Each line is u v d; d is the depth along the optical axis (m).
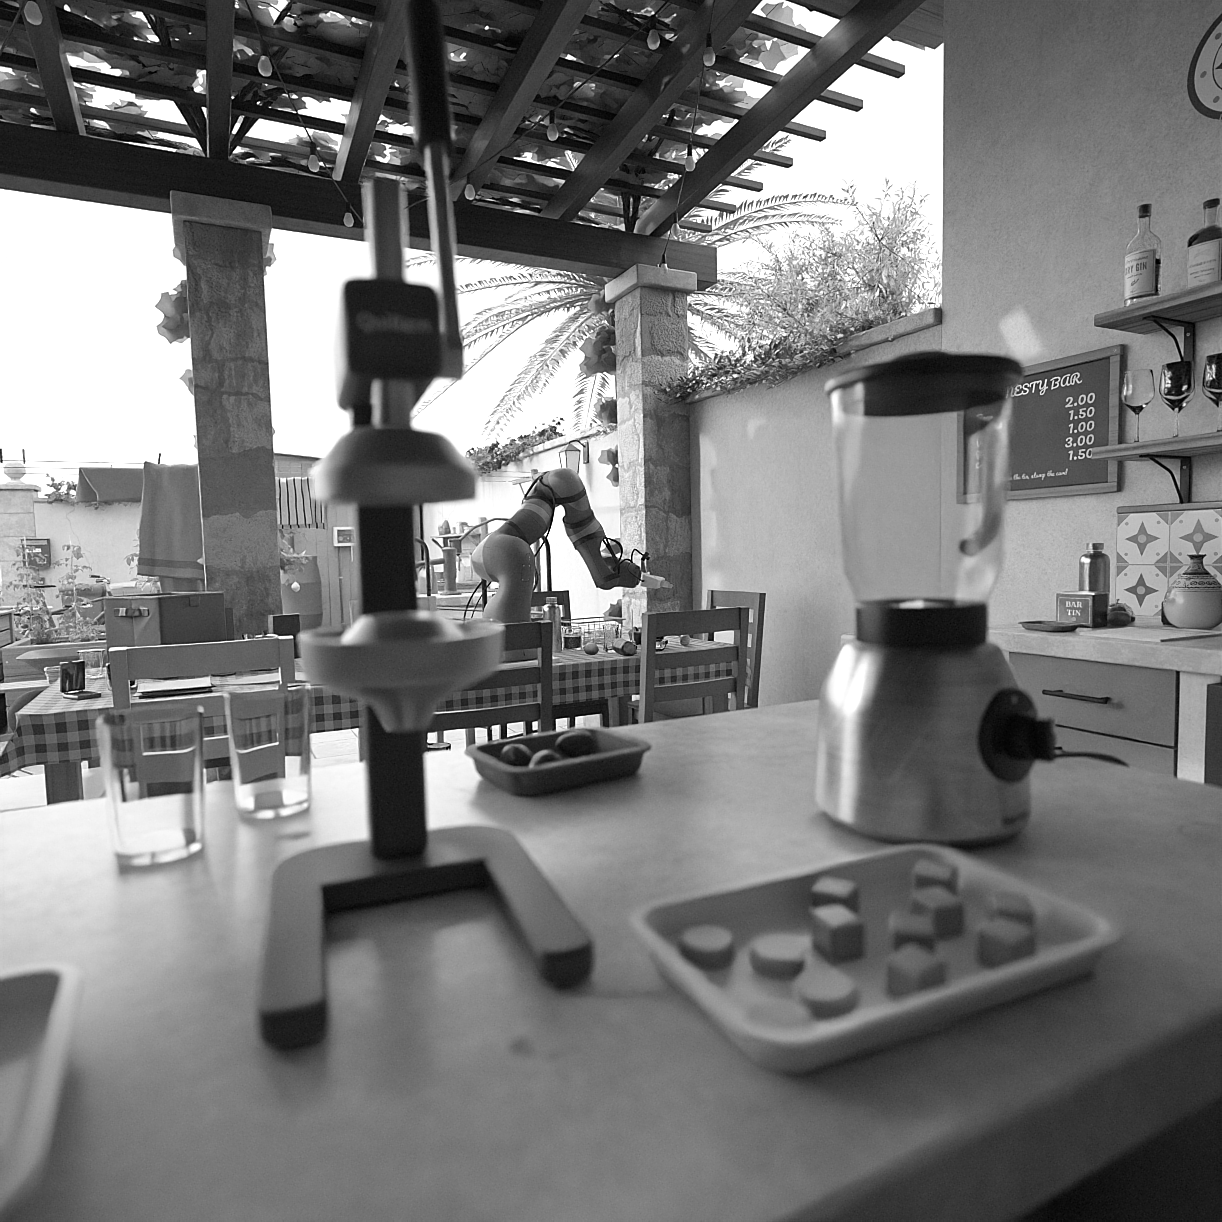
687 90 3.478
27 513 10.124
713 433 4.237
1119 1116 0.357
